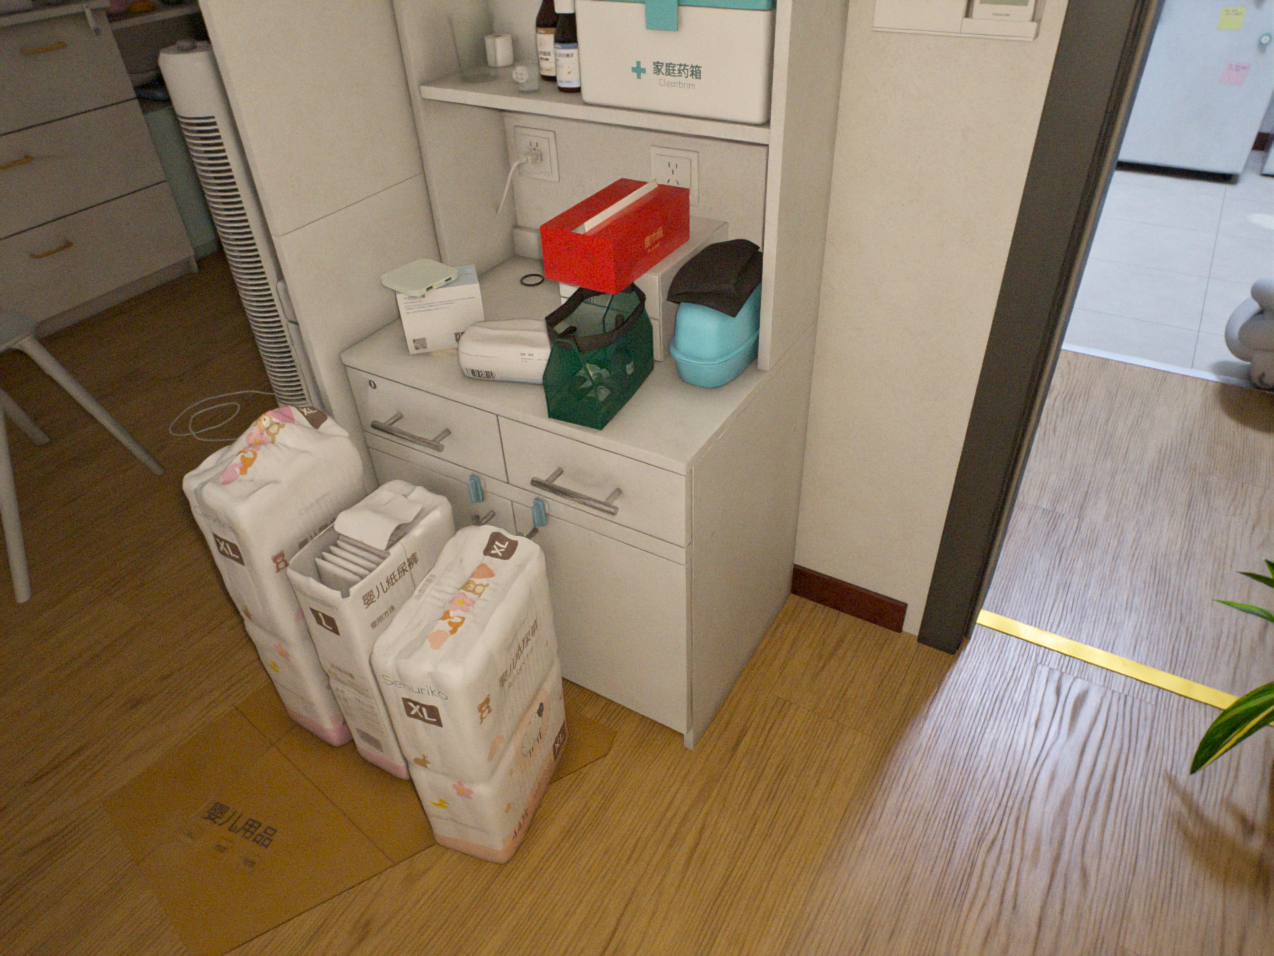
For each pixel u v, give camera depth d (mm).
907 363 1338
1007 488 1412
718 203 1356
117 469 2173
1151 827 1320
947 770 1411
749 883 1276
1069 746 1437
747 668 1593
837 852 1308
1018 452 1367
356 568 1215
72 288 2750
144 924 1264
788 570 1662
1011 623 1650
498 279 1511
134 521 2006
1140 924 1208
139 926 1262
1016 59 1041
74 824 1396
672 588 1216
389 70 1252
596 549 1258
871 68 1132
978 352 1268
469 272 1299
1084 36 980
